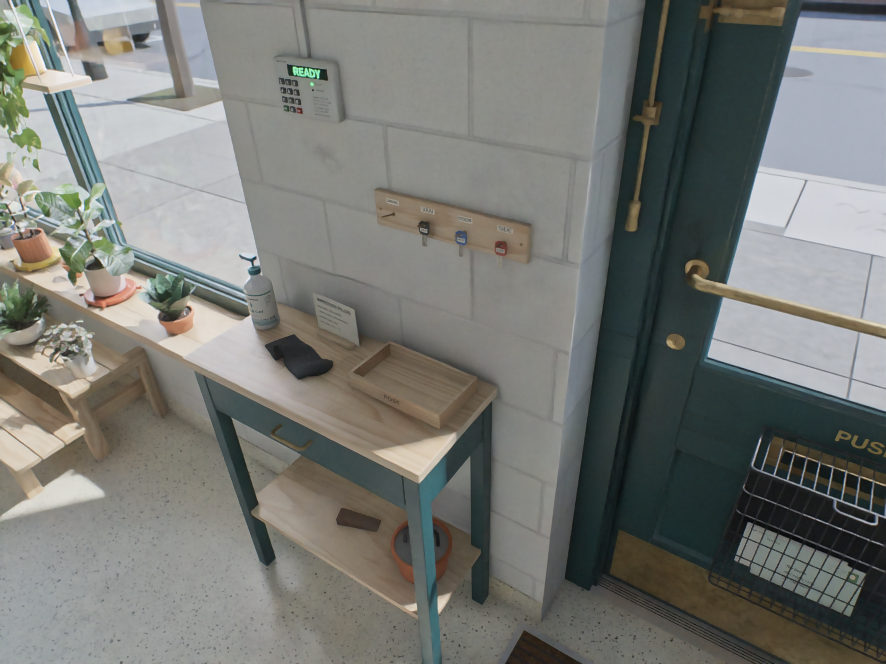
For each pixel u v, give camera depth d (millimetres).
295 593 1929
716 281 1253
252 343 1573
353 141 1283
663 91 1057
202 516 2186
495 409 1460
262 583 1961
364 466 1319
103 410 2417
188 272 2425
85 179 2459
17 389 2476
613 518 1785
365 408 1357
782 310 1134
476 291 1303
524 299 1241
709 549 1655
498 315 1303
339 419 1330
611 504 1687
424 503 1285
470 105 1087
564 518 1675
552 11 928
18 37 1883
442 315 1398
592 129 986
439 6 1025
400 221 1302
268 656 1767
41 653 1791
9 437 2246
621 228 1230
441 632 1812
